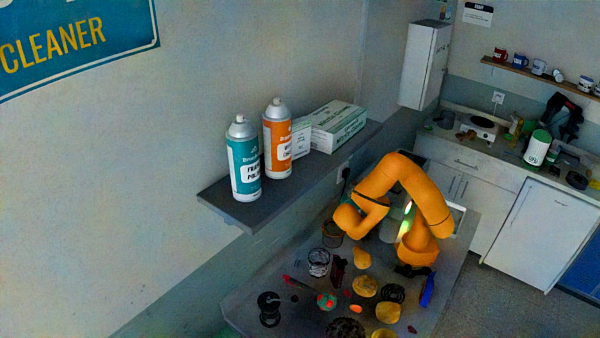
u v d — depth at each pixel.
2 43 0.324
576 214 1.585
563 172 1.676
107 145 0.522
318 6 0.822
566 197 1.595
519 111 2.049
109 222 0.581
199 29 0.575
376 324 1.008
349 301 1.086
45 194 0.459
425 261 1.183
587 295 1.805
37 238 0.469
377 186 0.938
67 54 0.405
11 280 0.446
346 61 1.053
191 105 0.636
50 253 0.497
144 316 0.750
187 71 0.595
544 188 1.675
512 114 2.095
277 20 0.726
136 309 0.720
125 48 0.474
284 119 0.695
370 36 1.121
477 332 1.800
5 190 0.401
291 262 1.234
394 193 1.297
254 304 1.083
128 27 0.462
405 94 1.558
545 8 1.600
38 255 0.479
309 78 0.924
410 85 1.517
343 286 1.138
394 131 1.762
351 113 0.931
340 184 1.414
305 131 0.821
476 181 1.976
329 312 1.053
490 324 1.834
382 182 0.931
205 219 0.805
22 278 0.463
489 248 2.120
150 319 0.771
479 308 1.942
